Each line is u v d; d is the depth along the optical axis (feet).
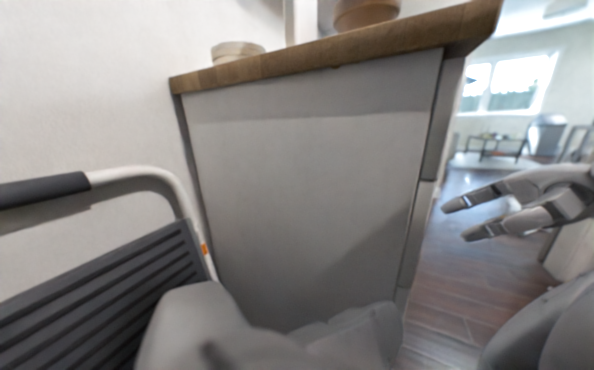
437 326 2.683
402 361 2.312
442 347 2.435
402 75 0.651
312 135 0.866
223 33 1.448
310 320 1.288
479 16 0.512
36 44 0.719
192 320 0.228
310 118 0.845
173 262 1.049
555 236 3.530
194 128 1.209
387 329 0.335
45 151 0.770
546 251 3.657
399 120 0.696
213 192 1.327
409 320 2.779
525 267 3.646
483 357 0.833
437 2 5.540
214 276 1.383
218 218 1.398
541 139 12.550
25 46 0.699
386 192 0.797
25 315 0.633
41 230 0.786
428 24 0.561
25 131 0.722
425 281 3.432
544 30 12.590
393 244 0.854
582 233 3.038
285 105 0.879
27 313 0.634
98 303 0.787
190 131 1.235
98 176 0.863
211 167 1.253
